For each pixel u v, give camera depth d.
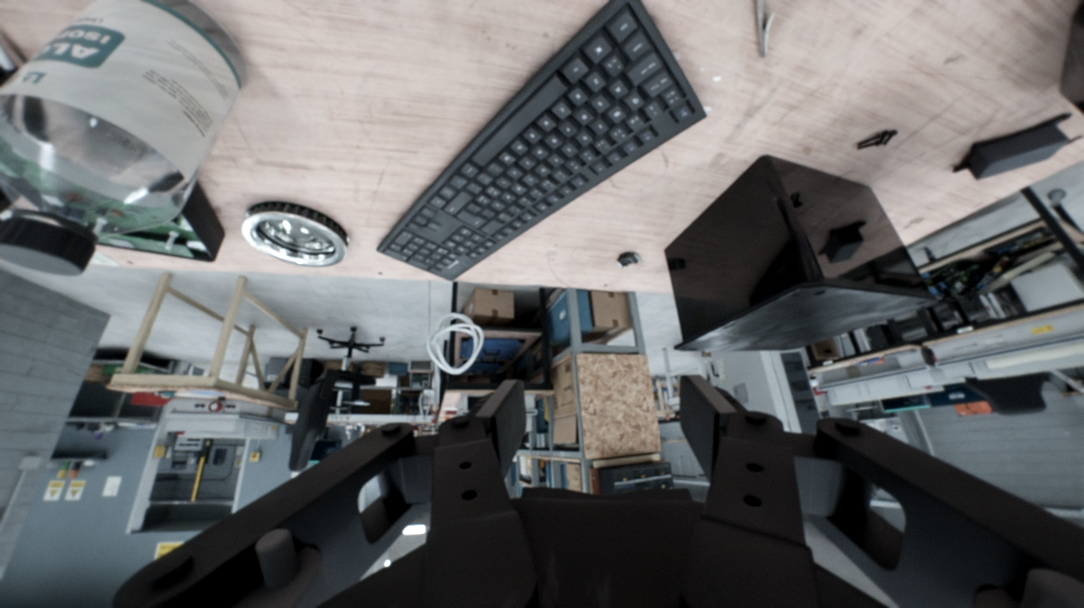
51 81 0.131
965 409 3.464
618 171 0.347
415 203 0.392
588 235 0.494
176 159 0.174
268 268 0.519
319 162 0.330
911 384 1.789
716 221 0.418
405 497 0.080
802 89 0.273
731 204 0.392
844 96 0.278
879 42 0.232
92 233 0.150
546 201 0.393
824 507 0.063
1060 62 0.237
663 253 0.551
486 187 0.369
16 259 0.133
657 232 0.492
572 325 2.090
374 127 0.298
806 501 0.065
